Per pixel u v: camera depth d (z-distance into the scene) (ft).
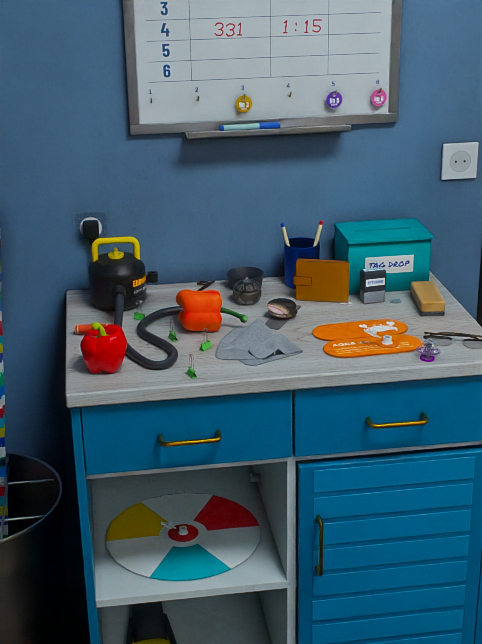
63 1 7.366
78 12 7.408
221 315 7.577
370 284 7.669
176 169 7.922
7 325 8.186
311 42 7.675
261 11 7.544
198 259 8.209
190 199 8.023
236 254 8.239
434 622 7.562
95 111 7.677
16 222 7.897
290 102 7.816
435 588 7.454
